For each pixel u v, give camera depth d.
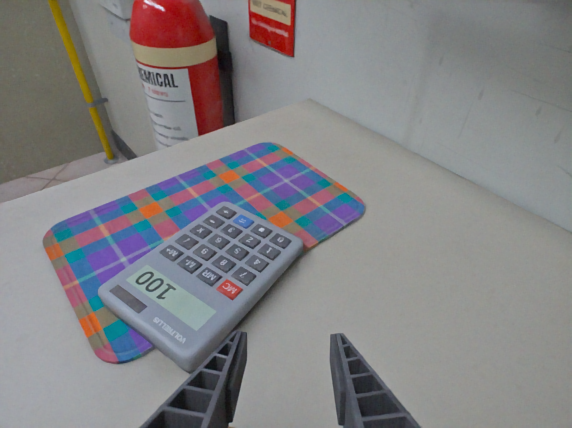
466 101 0.403
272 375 0.254
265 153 0.457
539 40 0.330
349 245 0.348
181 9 0.598
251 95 0.731
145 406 0.237
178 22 0.600
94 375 0.251
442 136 0.442
